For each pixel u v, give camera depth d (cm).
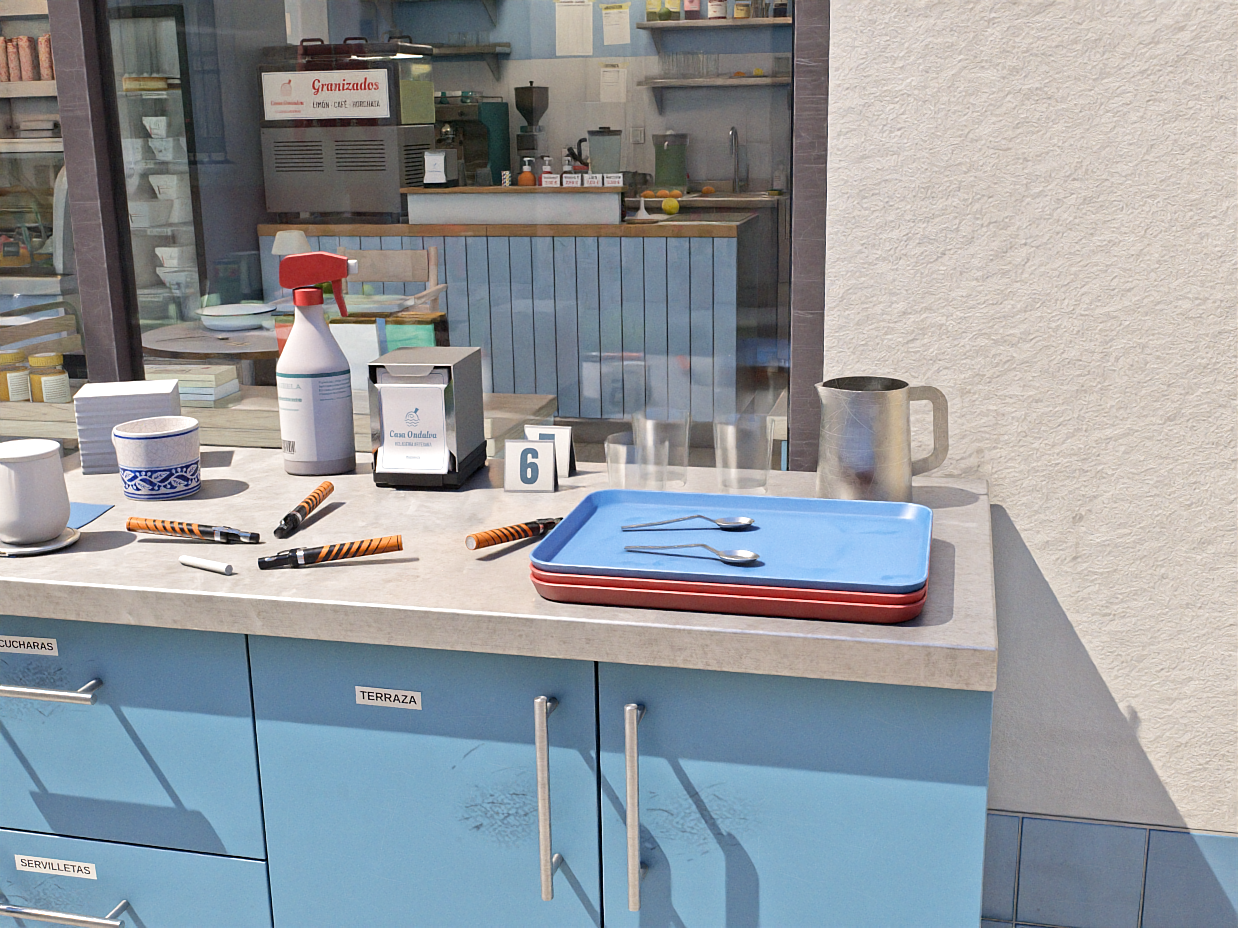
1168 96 151.2
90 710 140.4
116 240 198.8
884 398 149.7
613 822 129.1
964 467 166.6
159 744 139.4
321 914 139.8
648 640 121.0
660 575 122.6
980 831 120.6
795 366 176.6
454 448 163.4
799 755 122.9
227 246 570.5
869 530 138.4
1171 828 171.2
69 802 144.0
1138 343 158.3
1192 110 151.0
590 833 130.0
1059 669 169.9
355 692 132.3
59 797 144.1
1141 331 157.9
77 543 146.6
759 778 124.4
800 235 172.4
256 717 135.8
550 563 124.8
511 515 154.0
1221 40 148.6
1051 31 152.4
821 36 166.0
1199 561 162.7
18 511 141.3
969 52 155.0
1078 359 160.3
